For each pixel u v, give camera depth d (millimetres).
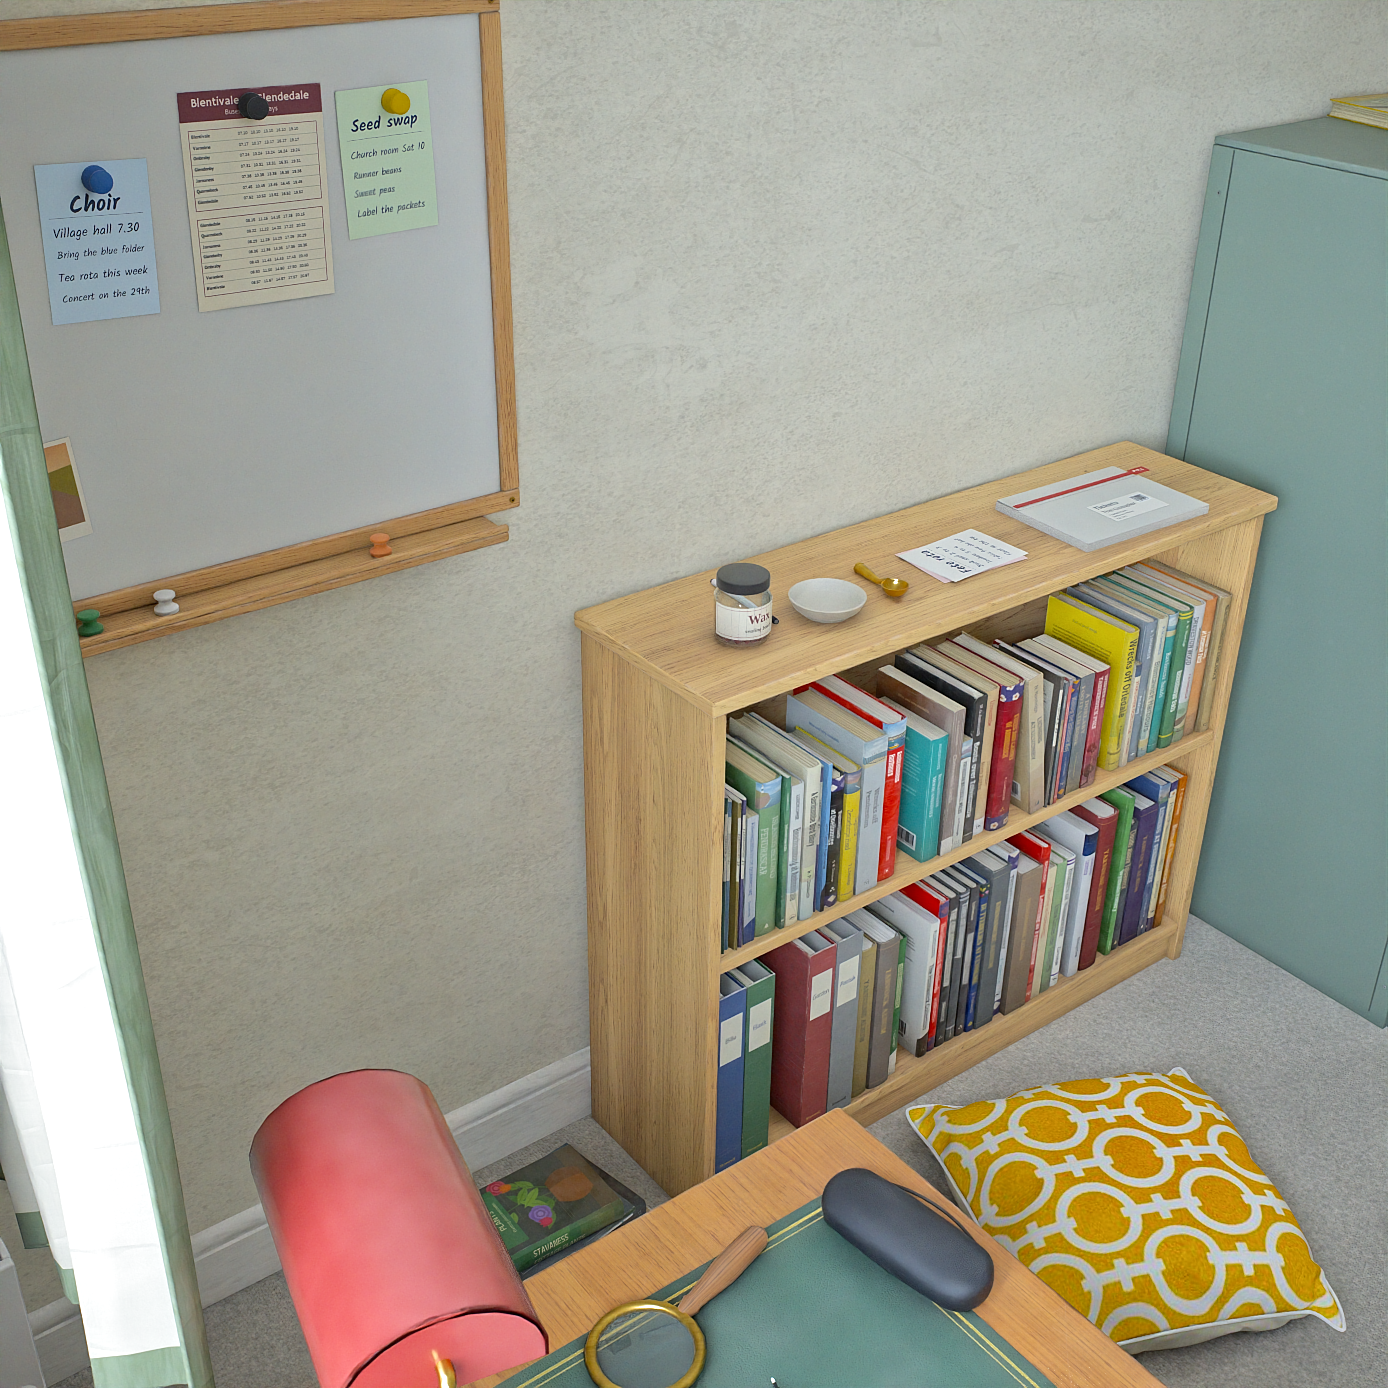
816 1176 1453
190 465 1751
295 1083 2197
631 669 2083
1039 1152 2296
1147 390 2721
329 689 1984
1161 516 2396
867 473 2398
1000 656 2398
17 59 1497
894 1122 2561
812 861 2200
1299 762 2743
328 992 2170
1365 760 2639
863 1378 1272
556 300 1962
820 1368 1279
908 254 2277
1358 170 2368
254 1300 2252
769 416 2239
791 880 2193
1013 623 2703
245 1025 2108
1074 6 2282
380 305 1811
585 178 1920
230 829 1978
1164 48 2424
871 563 2277
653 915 2219
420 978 2259
